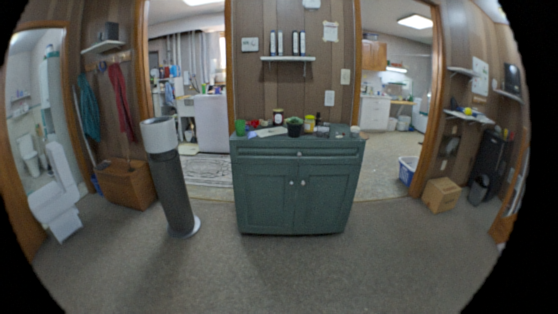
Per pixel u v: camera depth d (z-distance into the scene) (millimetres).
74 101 1403
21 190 563
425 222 1205
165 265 1008
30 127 1693
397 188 1805
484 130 1198
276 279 973
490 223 725
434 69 1255
